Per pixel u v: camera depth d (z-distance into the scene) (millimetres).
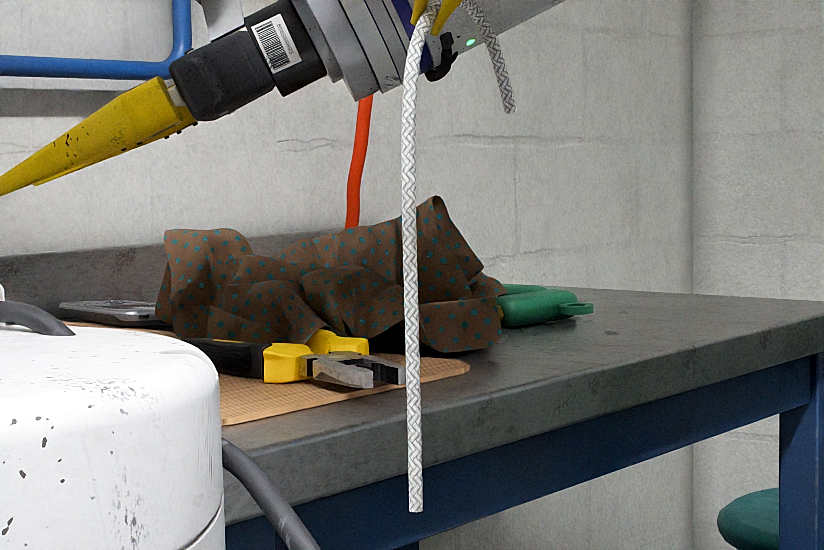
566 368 936
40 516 293
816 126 2059
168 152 1381
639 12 2049
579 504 1979
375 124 1614
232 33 798
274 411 786
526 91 1840
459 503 870
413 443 685
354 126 1587
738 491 2184
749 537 1585
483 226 1780
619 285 2037
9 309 405
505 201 1814
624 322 1172
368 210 1611
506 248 1820
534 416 888
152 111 749
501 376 909
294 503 725
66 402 299
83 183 1304
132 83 1343
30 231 1262
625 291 1418
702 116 2172
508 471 909
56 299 1262
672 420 1071
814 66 2054
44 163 773
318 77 833
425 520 845
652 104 2088
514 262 1835
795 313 1212
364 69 807
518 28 1821
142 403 313
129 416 309
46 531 294
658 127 2104
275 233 1480
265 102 1479
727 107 2145
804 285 2090
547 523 1919
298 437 729
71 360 347
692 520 2235
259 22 816
